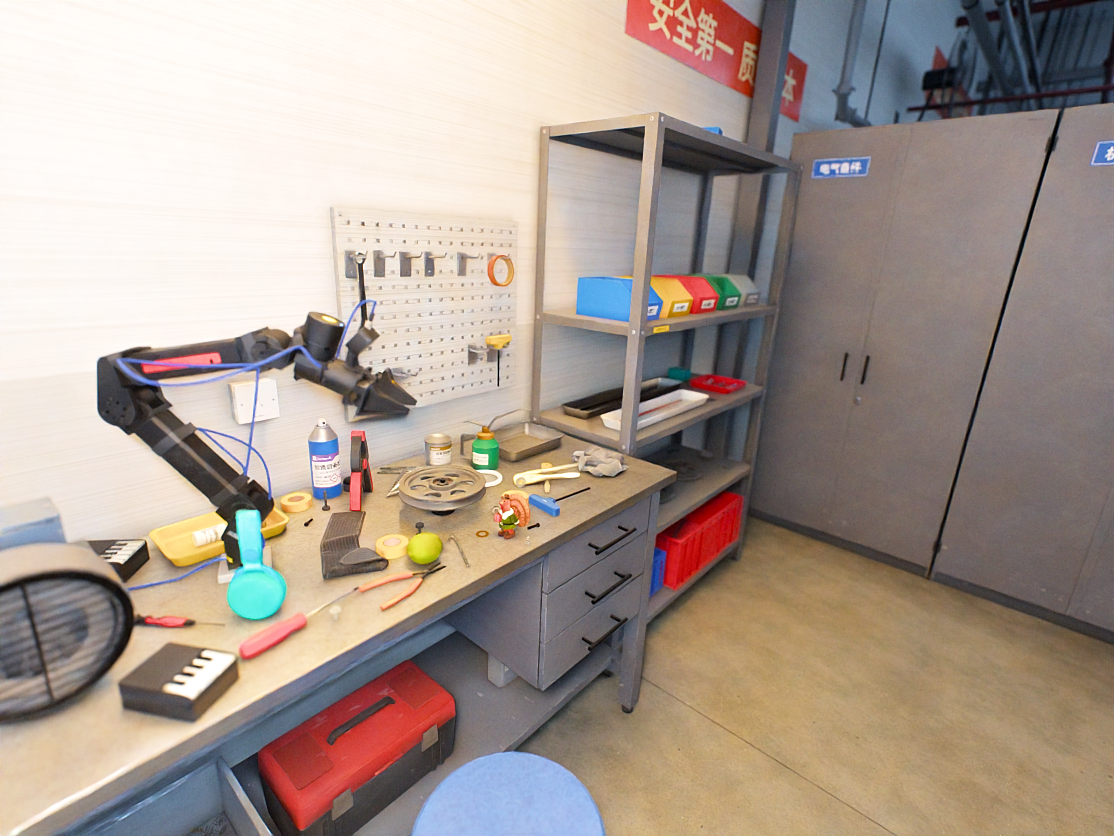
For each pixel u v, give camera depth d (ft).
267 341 3.051
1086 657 7.295
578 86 5.967
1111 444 7.108
